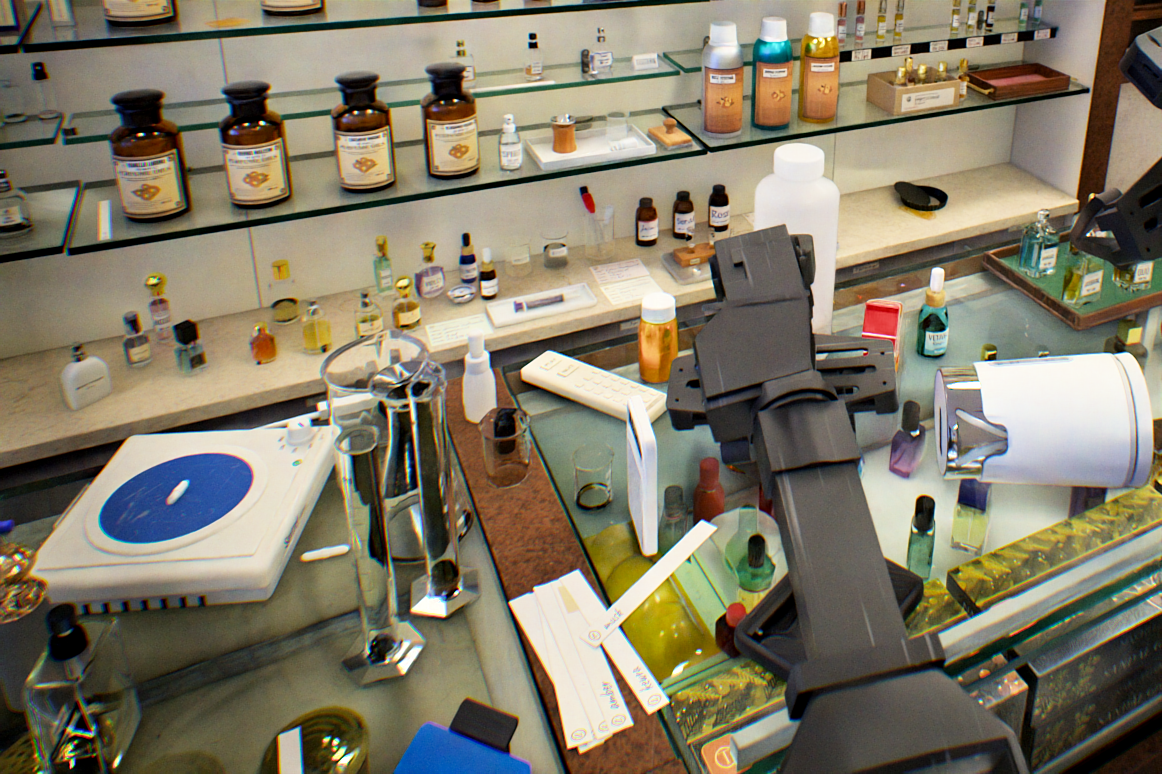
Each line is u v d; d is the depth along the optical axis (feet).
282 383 5.302
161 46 5.290
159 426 5.026
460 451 3.145
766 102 6.517
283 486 2.757
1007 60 8.513
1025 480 3.035
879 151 8.092
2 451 4.699
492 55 6.217
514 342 5.912
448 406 3.353
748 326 1.749
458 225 6.447
